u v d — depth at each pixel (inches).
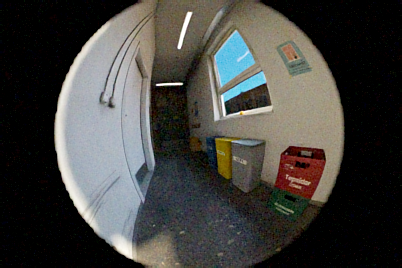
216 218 21.25
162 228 15.79
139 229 12.00
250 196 28.83
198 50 70.41
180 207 27.98
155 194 35.29
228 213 22.68
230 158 46.61
